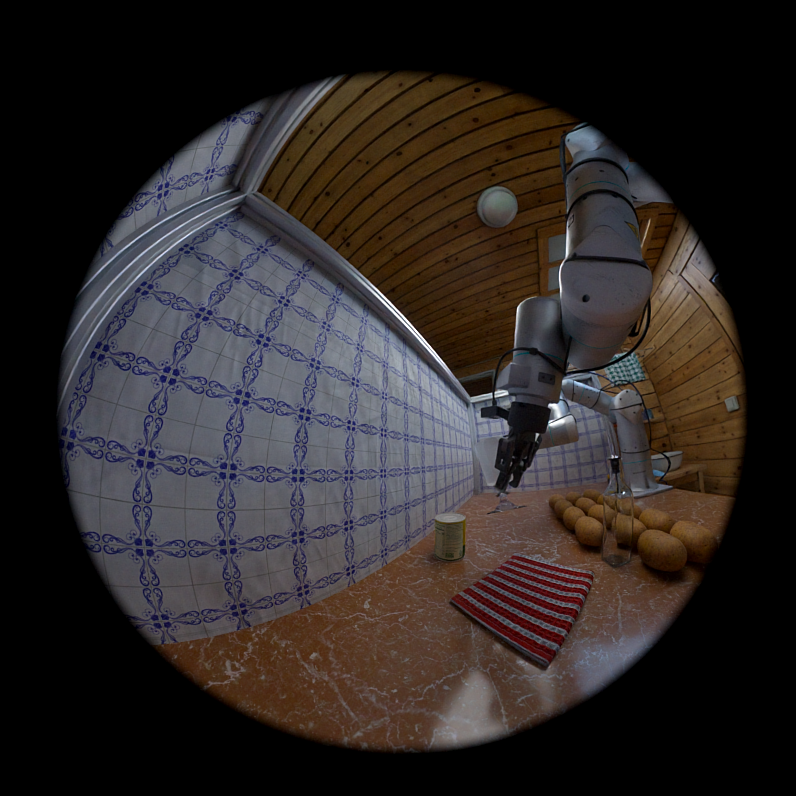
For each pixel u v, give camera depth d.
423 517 0.439
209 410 0.123
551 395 0.206
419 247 0.687
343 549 0.222
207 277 0.108
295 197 0.353
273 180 0.241
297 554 0.163
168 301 0.072
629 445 0.330
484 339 1.427
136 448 0.050
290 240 0.208
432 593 0.189
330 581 0.182
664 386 0.476
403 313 1.181
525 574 0.179
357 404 0.324
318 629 0.101
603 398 0.467
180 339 0.093
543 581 0.147
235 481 0.133
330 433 0.261
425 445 0.527
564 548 0.215
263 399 0.181
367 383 0.359
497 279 0.826
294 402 0.218
